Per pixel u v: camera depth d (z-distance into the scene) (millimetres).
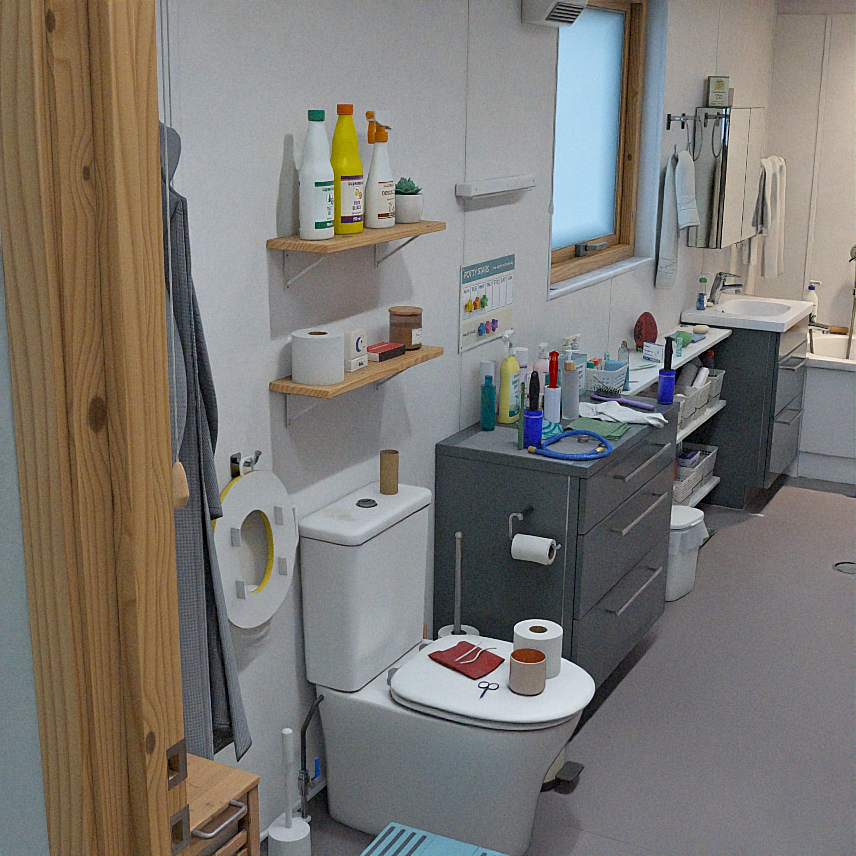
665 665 3938
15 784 1358
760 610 4366
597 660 3521
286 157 2609
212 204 2412
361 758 2948
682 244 5214
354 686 2867
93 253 1180
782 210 6087
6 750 1351
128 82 1151
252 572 2710
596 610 3449
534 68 3653
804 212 6234
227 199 2452
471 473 3382
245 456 2628
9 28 1097
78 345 1179
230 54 2396
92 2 1122
